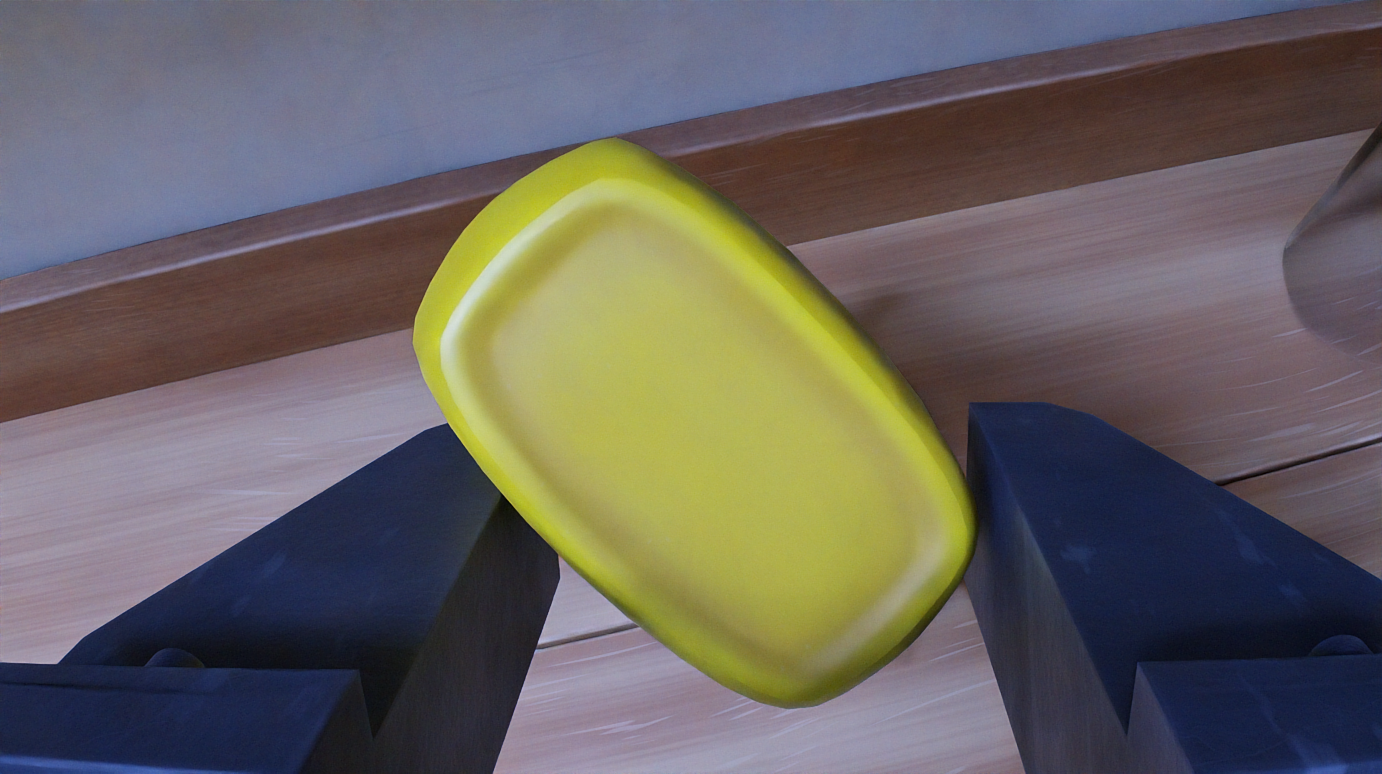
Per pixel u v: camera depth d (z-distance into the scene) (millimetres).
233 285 373
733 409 121
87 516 395
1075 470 124
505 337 118
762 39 348
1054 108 385
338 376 415
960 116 378
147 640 98
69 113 308
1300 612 93
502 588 125
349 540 116
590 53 338
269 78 317
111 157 328
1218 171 434
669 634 123
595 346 118
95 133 318
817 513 123
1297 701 70
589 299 118
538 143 369
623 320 118
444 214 366
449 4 309
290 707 76
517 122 358
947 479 123
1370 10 379
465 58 328
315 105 331
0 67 287
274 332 403
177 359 404
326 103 331
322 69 319
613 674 360
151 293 366
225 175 348
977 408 143
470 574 112
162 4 284
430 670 98
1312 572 99
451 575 108
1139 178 435
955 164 403
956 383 399
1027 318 409
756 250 118
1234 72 386
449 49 324
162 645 97
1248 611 93
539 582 144
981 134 390
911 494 123
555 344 118
